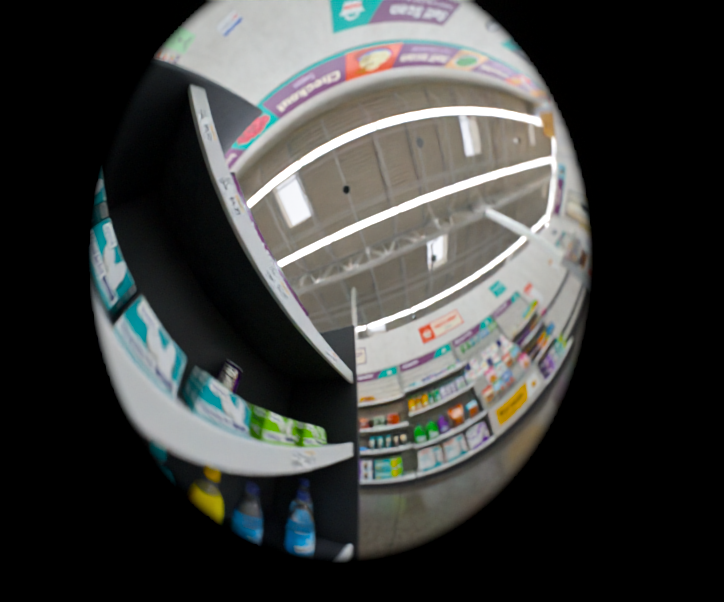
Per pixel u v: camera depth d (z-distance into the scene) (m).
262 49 0.576
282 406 0.386
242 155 2.674
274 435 0.123
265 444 0.083
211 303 0.291
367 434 1.383
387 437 1.123
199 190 0.153
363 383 2.162
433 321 2.446
